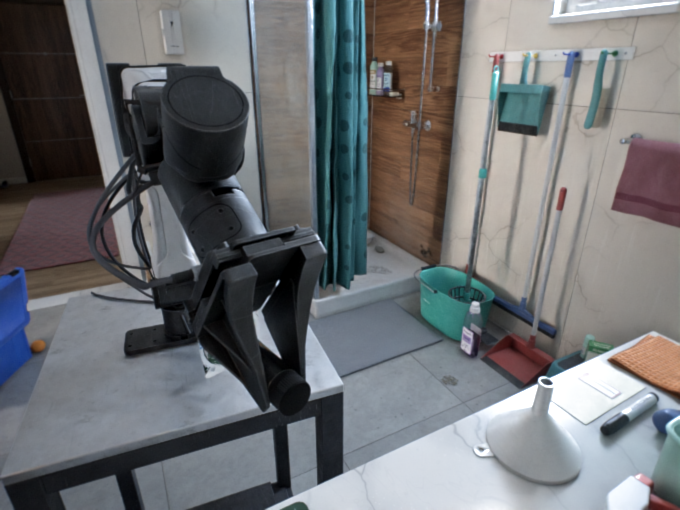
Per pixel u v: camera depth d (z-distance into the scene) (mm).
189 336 769
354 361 2120
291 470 1558
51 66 5159
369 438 1693
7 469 530
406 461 578
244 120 287
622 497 503
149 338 770
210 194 326
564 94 1787
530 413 579
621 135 1662
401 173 3006
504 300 2311
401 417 1795
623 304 1777
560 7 1820
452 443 606
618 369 755
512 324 2342
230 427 624
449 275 2562
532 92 1885
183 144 283
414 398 1898
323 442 704
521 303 2180
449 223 2651
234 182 346
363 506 519
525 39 1955
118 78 531
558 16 1767
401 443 1671
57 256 3310
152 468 1565
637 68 1571
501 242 2305
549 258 1911
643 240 1661
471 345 2124
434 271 2560
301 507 514
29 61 5049
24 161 5348
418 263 2936
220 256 279
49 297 2729
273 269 316
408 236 3071
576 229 1903
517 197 2156
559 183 1935
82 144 5582
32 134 5302
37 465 536
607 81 1672
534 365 2104
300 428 1740
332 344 2255
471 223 2481
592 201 1814
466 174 2444
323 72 2033
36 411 620
